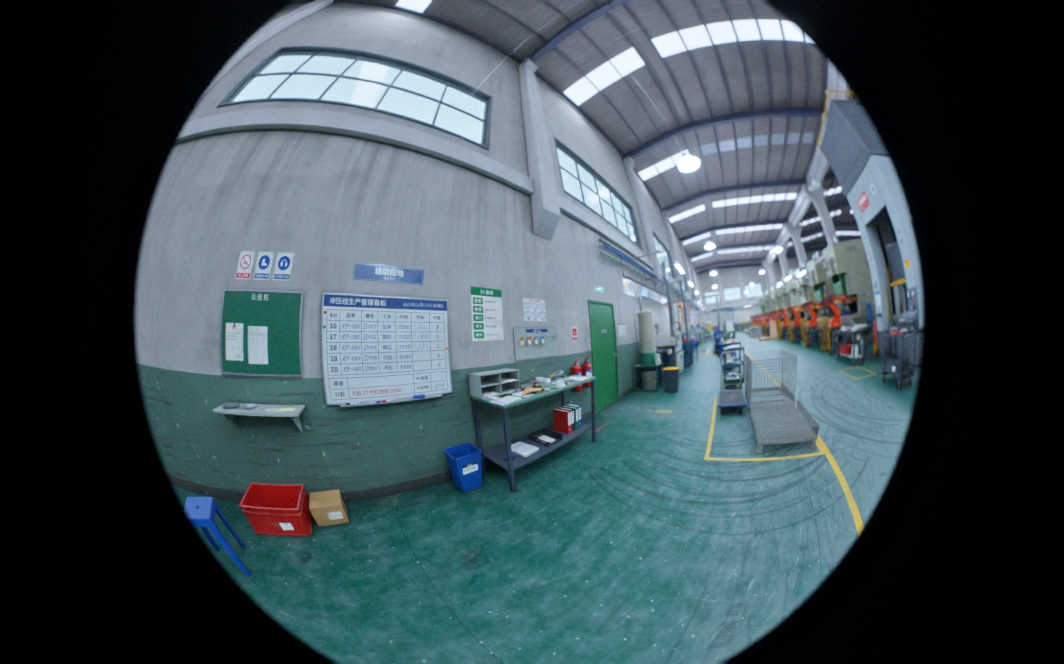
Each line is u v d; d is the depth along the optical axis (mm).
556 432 2648
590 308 4042
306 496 825
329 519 782
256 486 482
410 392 1804
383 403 1550
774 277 17030
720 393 2926
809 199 4636
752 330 11723
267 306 970
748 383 2407
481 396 2049
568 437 2455
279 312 1054
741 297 23080
